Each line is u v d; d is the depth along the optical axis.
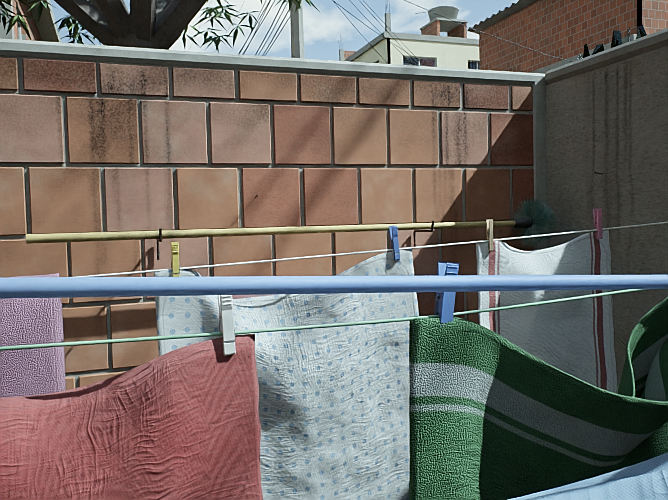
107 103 1.773
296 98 1.955
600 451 0.807
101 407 0.645
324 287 0.137
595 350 1.533
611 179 1.983
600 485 0.194
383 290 0.142
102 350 1.788
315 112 1.980
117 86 1.780
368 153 2.044
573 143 2.141
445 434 0.754
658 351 0.894
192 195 1.856
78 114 1.748
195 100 1.859
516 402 0.802
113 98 1.782
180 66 1.842
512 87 2.226
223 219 1.889
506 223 2.111
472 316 2.194
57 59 1.731
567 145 2.169
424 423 0.745
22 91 1.704
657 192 1.818
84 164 1.762
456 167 2.165
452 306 0.757
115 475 0.629
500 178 2.218
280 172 1.948
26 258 1.712
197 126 1.859
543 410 0.801
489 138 2.206
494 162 2.209
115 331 1.795
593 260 1.518
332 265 2.021
